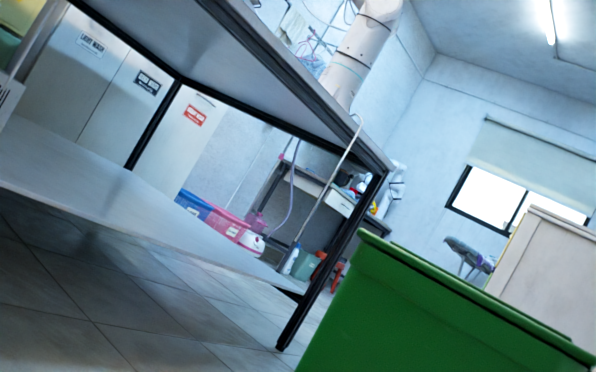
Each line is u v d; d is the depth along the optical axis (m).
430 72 5.747
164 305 1.695
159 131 2.898
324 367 0.677
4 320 0.960
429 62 5.744
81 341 1.085
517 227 1.421
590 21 3.647
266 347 1.905
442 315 0.618
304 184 4.434
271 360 1.778
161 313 1.596
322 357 0.683
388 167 1.959
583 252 1.310
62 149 1.922
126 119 2.712
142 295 1.659
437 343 0.616
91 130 2.586
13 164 1.158
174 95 2.692
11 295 1.083
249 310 2.349
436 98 5.616
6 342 0.888
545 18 3.852
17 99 1.436
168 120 2.913
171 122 2.933
